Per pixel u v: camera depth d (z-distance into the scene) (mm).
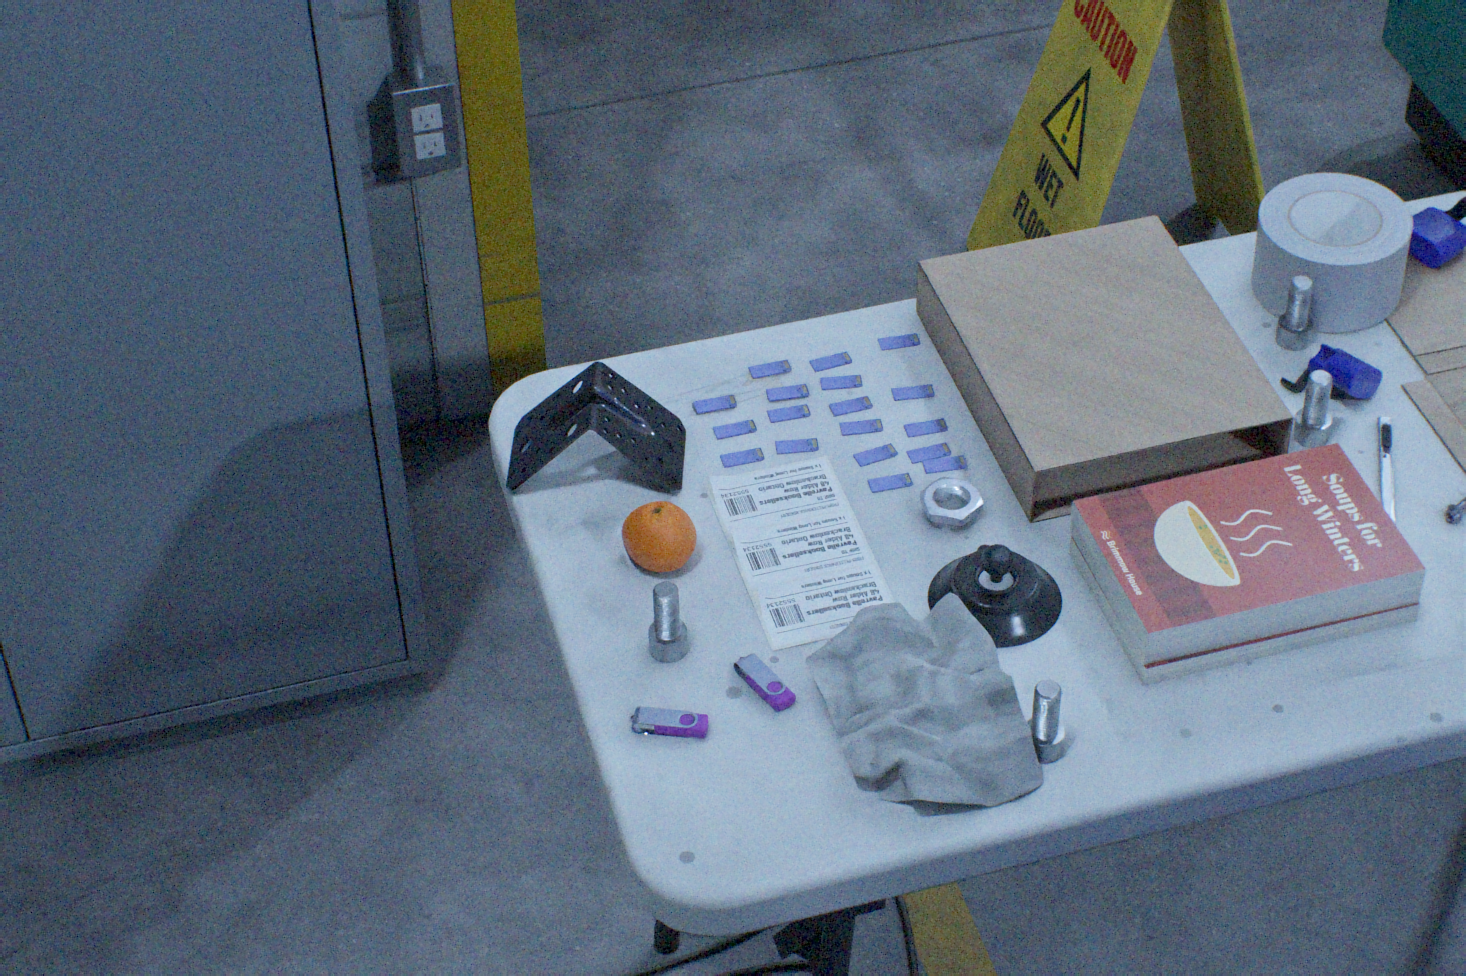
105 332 2496
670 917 1821
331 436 2662
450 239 3123
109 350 2512
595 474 2126
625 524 2028
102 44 2292
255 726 2919
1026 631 1979
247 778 2867
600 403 2103
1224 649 1943
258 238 2475
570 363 3390
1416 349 2223
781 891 1809
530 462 2103
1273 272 2240
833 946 1982
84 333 2490
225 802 2842
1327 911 2710
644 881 1821
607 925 2710
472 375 3273
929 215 3617
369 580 2810
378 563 2797
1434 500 2089
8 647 2726
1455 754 1931
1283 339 2227
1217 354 2139
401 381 3247
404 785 2856
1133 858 2766
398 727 2920
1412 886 2733
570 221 3619
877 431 2159
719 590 2024
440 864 2773
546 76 3888
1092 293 2202
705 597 2019
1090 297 2198
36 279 2434
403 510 2757
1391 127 3759
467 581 3092
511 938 2699
